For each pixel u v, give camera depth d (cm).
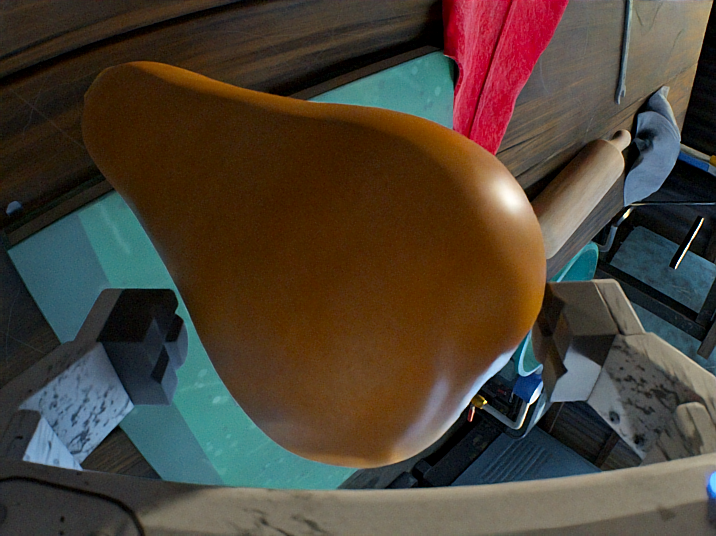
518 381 168.4
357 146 7.3
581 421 333.3
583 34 33.7
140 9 13.3
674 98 63.9
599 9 34.0
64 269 13.9
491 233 7.1
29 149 12.9
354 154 7.2
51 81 12.4
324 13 18.1
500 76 27.3
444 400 7.5
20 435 6.3
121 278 15.5
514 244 7.3
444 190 7.0
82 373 7.9
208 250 7.7
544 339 9.4
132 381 8.8
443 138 7.7
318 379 6.7
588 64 36.5
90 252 14.3
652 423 7.4
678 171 193.0
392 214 6.7
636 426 7.8
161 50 14.5
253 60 17.1
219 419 22.3
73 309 14.7
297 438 7.7
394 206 6.8
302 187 7.1
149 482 5.2
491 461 315.1
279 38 17.3
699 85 180.3
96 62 13.2
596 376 8.5
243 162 7.8
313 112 8.4
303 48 18.3
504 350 7.7
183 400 20.1
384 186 6.9
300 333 6.6
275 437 8.2
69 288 14.3
